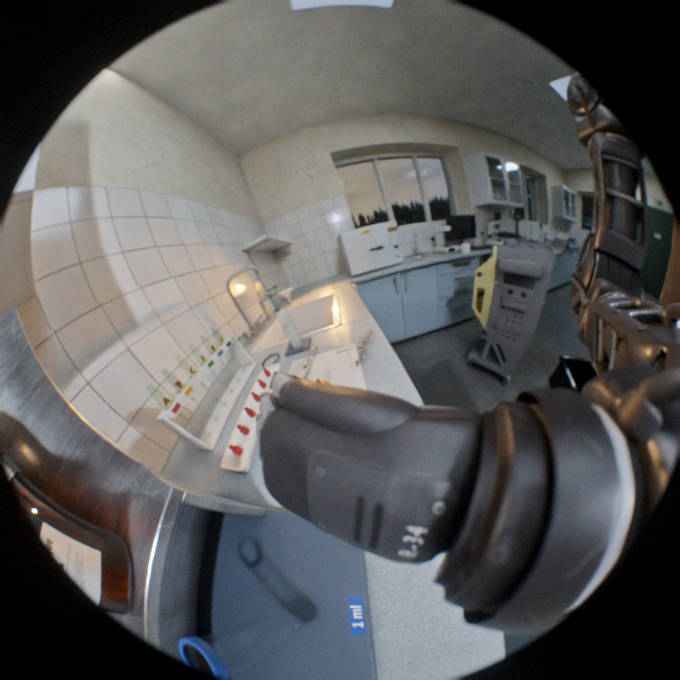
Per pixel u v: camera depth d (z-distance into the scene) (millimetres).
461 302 1353
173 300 375
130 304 214
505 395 747
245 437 247
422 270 1174
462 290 1245
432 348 1448
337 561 66
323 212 1353
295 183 1142
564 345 645
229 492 154
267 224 1364
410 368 1345
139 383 215
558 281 1096
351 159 1152
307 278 1763
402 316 1421
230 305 701
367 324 485
